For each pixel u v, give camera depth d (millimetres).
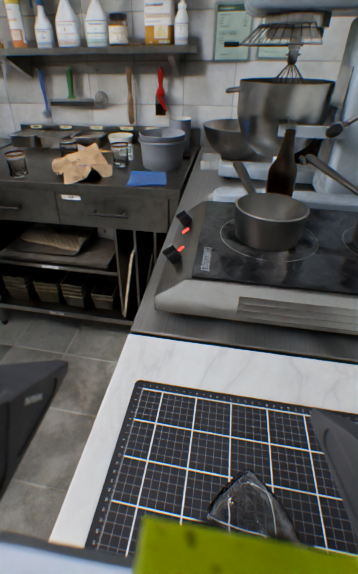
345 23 1352
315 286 533
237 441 417
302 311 547
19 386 90
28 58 1651
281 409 454
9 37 1630
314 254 617
